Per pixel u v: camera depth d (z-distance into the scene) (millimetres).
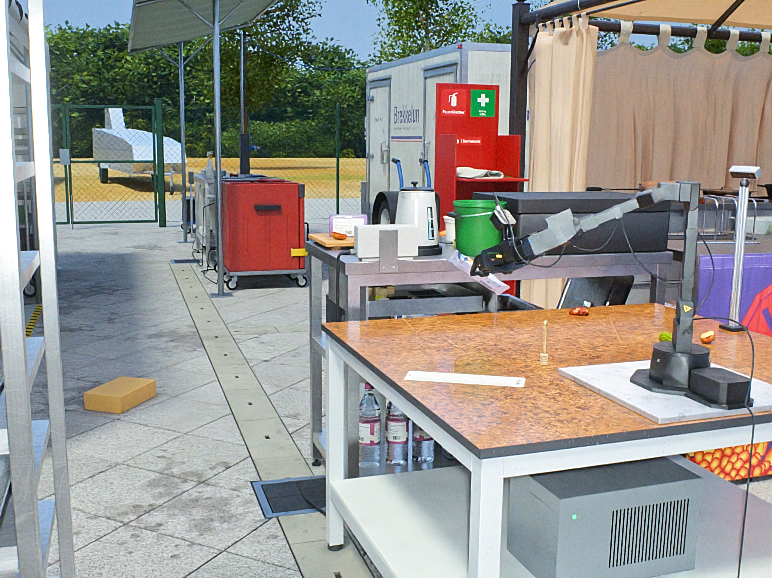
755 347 2313
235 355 5058
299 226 7290
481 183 5571
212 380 4527
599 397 1847
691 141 6256
